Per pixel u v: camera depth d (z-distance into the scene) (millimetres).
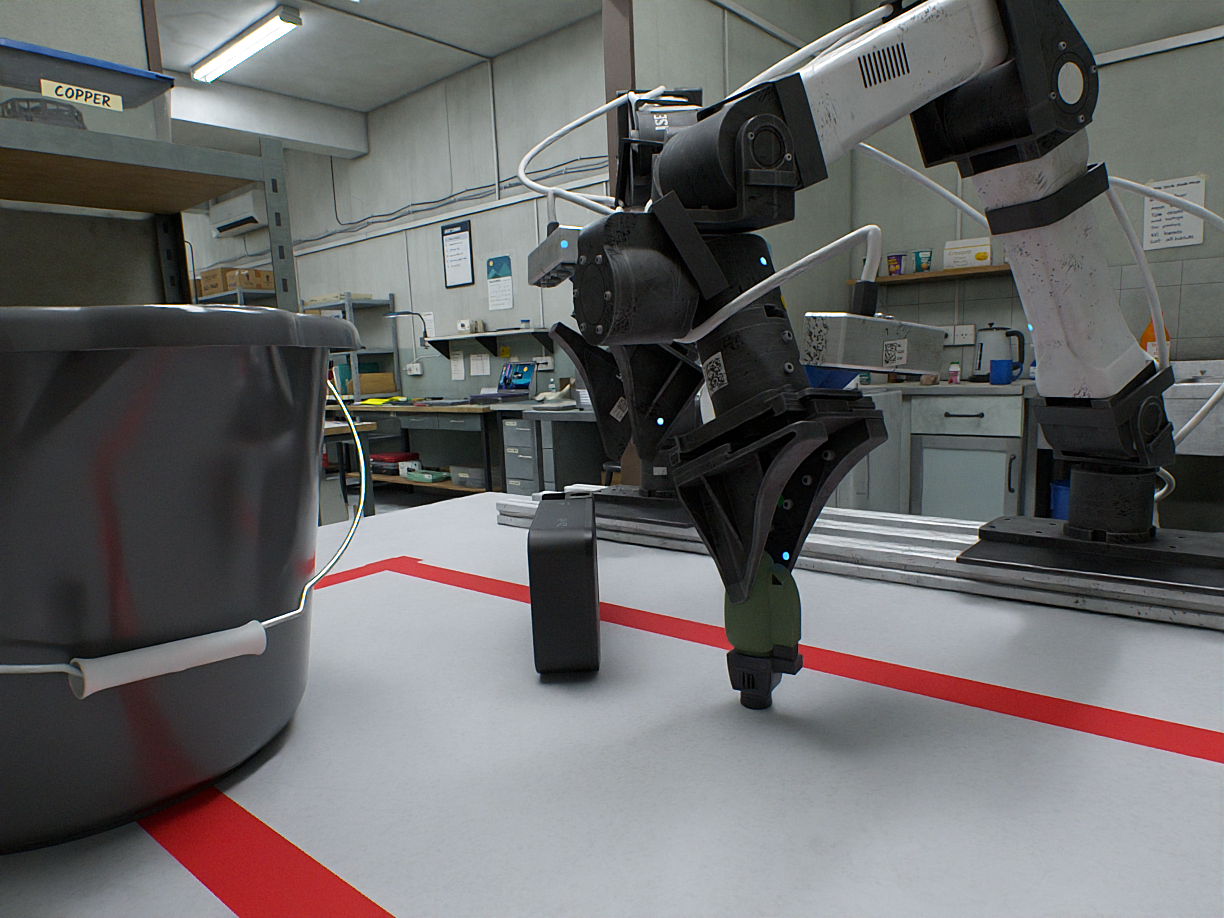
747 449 422
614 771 415
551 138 757
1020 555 661
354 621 682
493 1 4332
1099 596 620
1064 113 520
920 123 586
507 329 5186
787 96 437
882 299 3721
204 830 375
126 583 342
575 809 381
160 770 373
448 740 458
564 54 4749
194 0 4134
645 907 311
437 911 313
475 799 394
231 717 400
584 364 649
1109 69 3007
